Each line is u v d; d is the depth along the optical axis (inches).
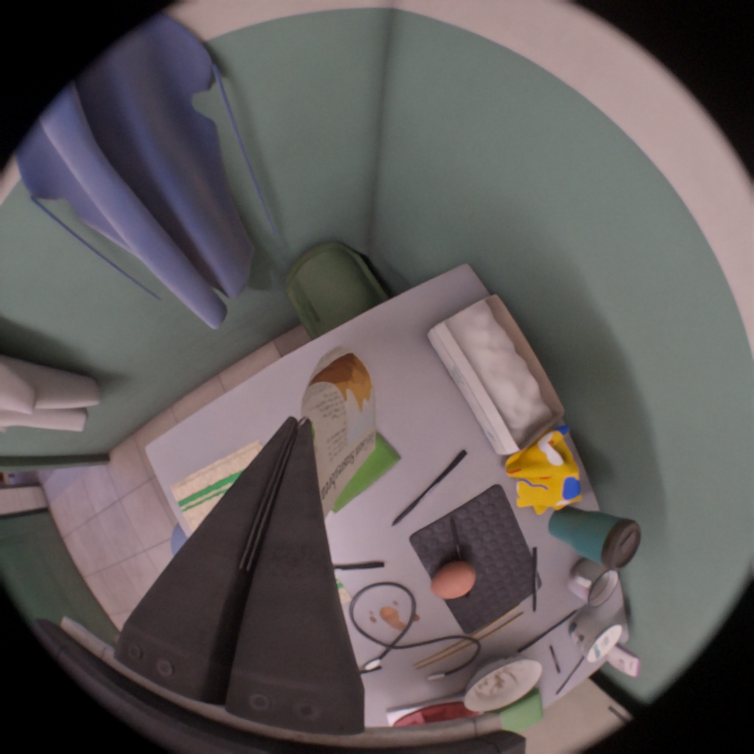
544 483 15.72
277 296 35.24
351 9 6.31
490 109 9.28
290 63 9.19
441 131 13.16
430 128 13.67
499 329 17.29
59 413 16.71
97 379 23.50
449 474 16.83
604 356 12.33
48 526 31.87
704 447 7.05
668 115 2.65
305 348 17.59
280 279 32.14
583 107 5.47
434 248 22.83
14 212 4.43
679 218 4.99
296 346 46.82
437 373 17.84
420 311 18.47
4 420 9.41
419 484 16.63
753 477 3.80
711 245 4.19
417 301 18.57
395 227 26.72
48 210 6.82
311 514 3.18
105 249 13.06
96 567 34.98
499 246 15.81
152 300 21.25
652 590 11.44
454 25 5.98
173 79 6.20
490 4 3.67
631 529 10.31
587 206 8.76
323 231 28.18
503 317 16.53
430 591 15.39
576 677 13.36
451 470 16.56
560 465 14.61
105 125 4.87
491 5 3.70
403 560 15.72
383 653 14.05
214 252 16.27
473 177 13.88
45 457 23.60
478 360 16.83
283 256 28.43
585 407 15.49
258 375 17.12
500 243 15.57
